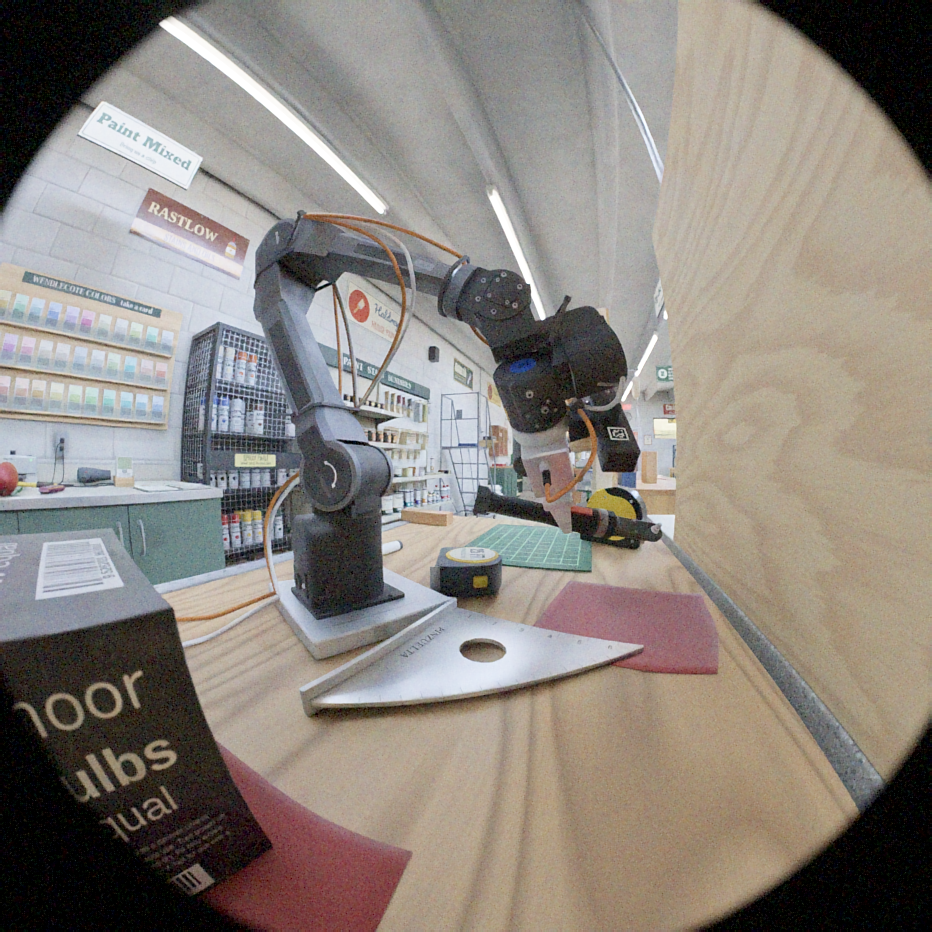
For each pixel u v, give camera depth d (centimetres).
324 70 101.0
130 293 112.1
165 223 120.1
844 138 5.8
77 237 71.1
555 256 324.5
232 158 139.5
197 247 146.7
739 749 9.8
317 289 37.8
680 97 22.7
